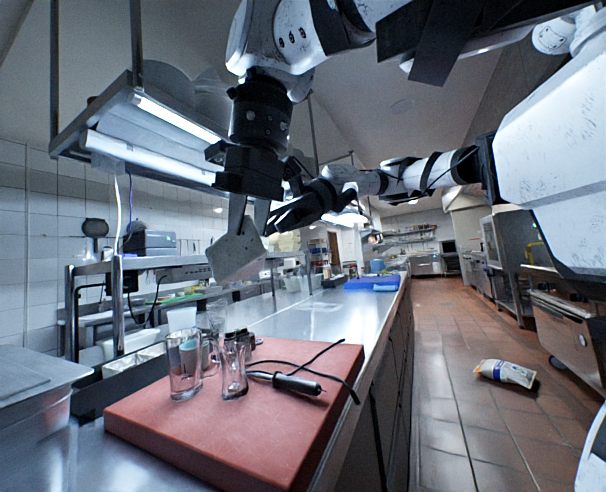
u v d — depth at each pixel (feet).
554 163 0.871
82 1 3.409
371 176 2.139
